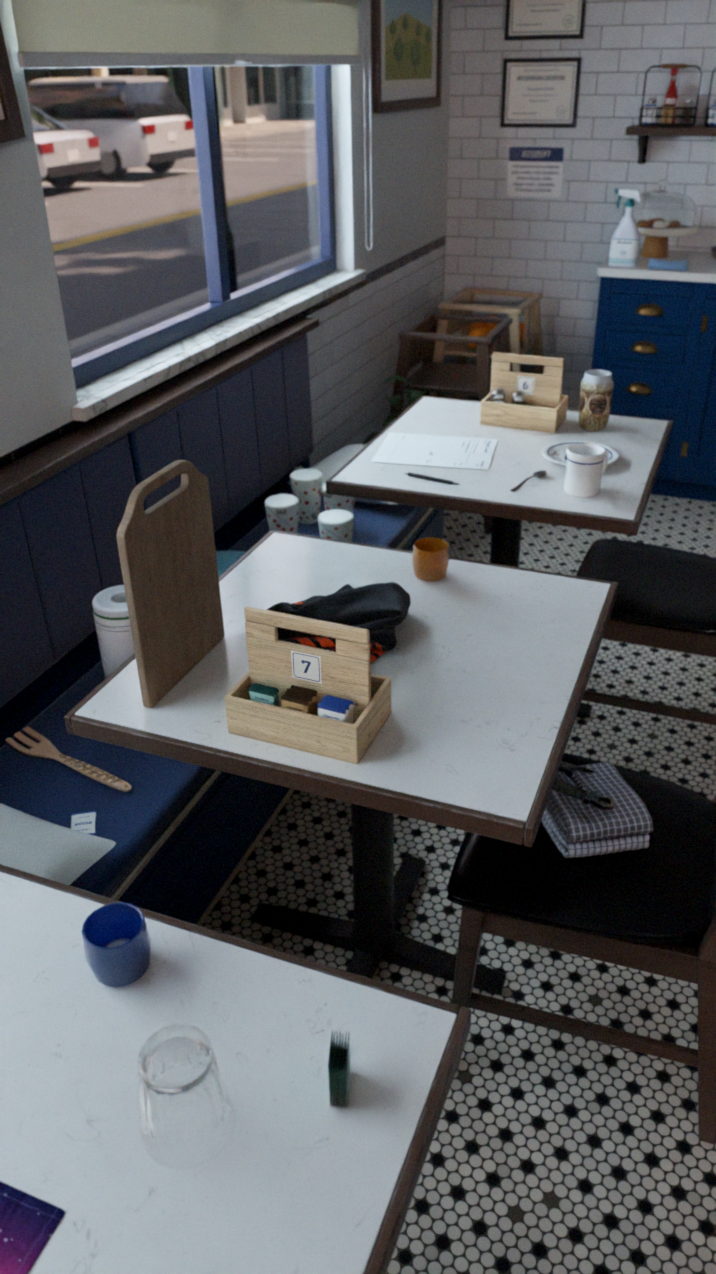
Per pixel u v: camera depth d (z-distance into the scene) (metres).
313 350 3.117
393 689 1.446
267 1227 0.774
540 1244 1.457
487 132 3.937
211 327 2.611
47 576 1.952
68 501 1.976
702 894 1.469
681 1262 1.429
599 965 1.914
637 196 3.460
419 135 3.678
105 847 1.491
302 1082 0.886
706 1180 1.536
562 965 1.915
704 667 2.849
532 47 3.727
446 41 3.775
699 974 1.414
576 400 4.349
